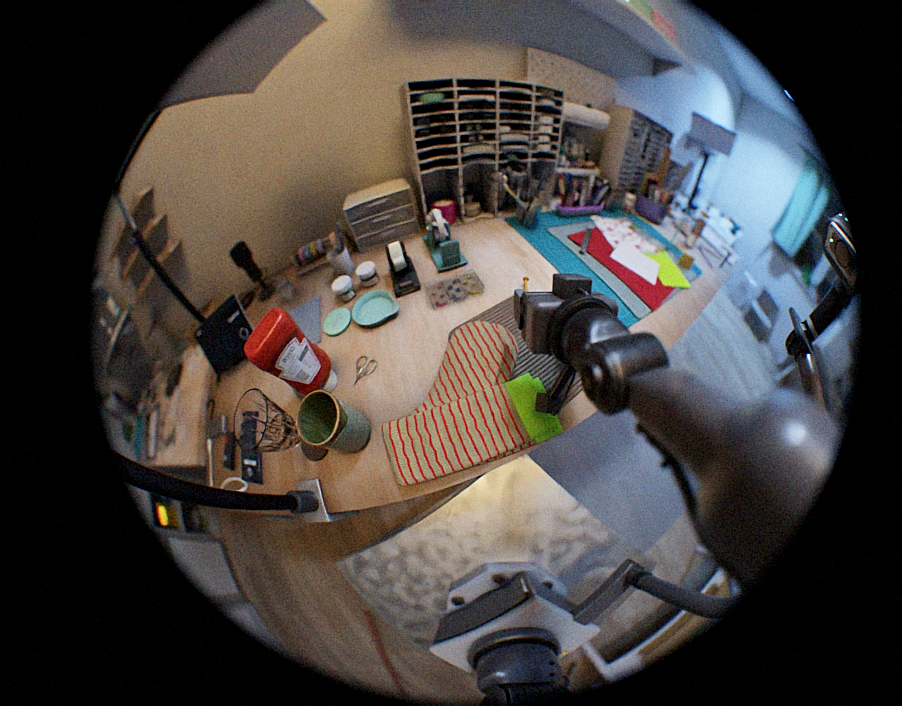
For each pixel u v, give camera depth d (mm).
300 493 175
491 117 369
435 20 167
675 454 56
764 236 778
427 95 285
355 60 205
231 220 328
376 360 348
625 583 102
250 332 331
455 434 250
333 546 532
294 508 151
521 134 433
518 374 324
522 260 488
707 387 53
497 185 529
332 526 604
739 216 1034
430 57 269
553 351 189
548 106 375
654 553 409
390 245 397
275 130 245
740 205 957
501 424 262
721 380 917
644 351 103
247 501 87
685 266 477
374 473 240
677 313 386
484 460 237
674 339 346
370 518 668
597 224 592
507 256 498
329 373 299
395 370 337
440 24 182
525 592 143
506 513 325
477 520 319
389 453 233
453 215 571
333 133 346
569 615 86
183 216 181
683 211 821
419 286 432
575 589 184
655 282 436
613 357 106
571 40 244
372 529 633
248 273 390
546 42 260
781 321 751
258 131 214
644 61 257
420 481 215
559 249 511
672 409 63
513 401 283
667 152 459
